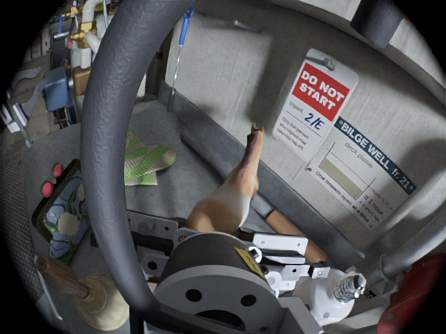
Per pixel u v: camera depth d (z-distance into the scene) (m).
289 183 0.353
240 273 0.070
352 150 0.251
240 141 0.400
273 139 0.344
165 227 0.138
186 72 0.436
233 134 0.406
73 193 0.218
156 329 0.063
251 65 0.316
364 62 0.193
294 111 0.258
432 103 0.144
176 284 0.064
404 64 0.124
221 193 0.226
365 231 0.271
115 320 0.178
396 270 0.190
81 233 0.235
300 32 0.234
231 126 0.402
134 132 0.434
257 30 0.269
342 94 0.203
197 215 0.199
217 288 0.065
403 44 0.085
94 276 0.206
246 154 0.253
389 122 0.199
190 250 0.092
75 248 0.222
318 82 0.219
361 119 0.227
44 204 0.164
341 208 0.293
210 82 0.396
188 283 0.064
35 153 0.306
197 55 0.391
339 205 0.295
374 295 0.434
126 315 0.192
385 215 0.237
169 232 0.138
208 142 0.464
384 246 0.491
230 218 0.200
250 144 0.255
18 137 1.246
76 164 0.217
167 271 0.079
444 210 0.138
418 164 0.183
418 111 0.163
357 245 0.288
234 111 0.382
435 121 0.148
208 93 0.412
